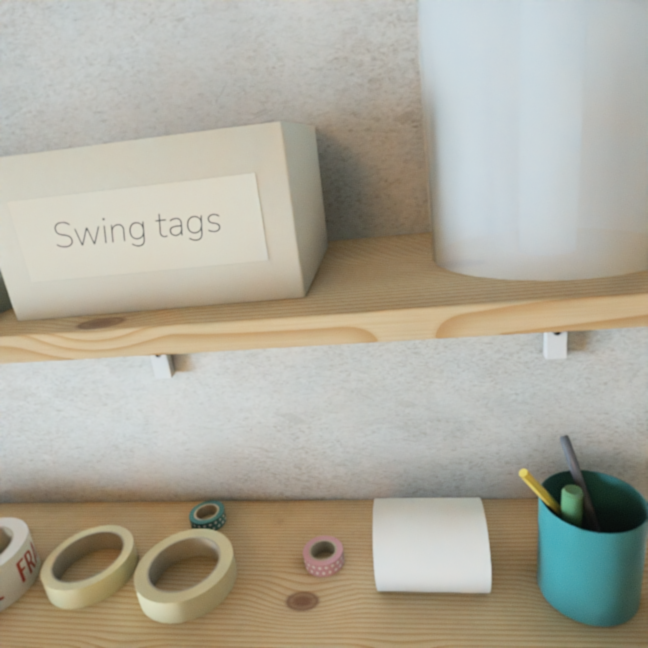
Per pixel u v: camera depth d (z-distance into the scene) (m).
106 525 0.610
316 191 0.445
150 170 0.327
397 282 0.355
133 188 0.332
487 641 0.445
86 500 0.701
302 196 0.366
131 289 0.356
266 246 0.337
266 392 0.608
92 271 0.354
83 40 0.501
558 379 0.555
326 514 0.620
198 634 0.485
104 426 0.655
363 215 0.523
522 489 0.607
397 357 0.571
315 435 0.619
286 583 0.529
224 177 0.324
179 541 0.570
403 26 0.462
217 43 0.487
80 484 0.693
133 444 0.659
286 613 0.495
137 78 0.507
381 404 0.593
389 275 0.376
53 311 0.368
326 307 0.320
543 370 0.554
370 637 0.461
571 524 0.439
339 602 0.500
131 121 0.522
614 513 0.484
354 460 0.624
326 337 0.312
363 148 0.502
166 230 0.339
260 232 0.333
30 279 0.361
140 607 0.522
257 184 0.324
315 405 0.605
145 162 0.326
